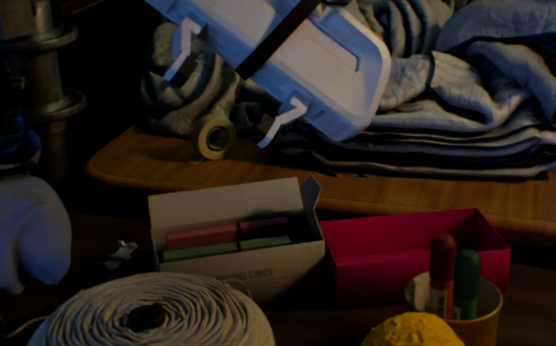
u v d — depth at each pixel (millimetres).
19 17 966
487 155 956
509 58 1027
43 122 1004
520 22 1091
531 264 927
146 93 1194
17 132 617
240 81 1159
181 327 441
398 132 987
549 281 818
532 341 727
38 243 528
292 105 599
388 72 627
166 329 439
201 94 1124
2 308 801
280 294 794
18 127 614
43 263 532
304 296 801
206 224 828
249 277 778
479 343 665
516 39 1128
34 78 1008
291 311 782
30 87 1012
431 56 1104
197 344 427
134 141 1121
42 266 532
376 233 860
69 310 460
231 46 608
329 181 981
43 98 1021
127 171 1026
